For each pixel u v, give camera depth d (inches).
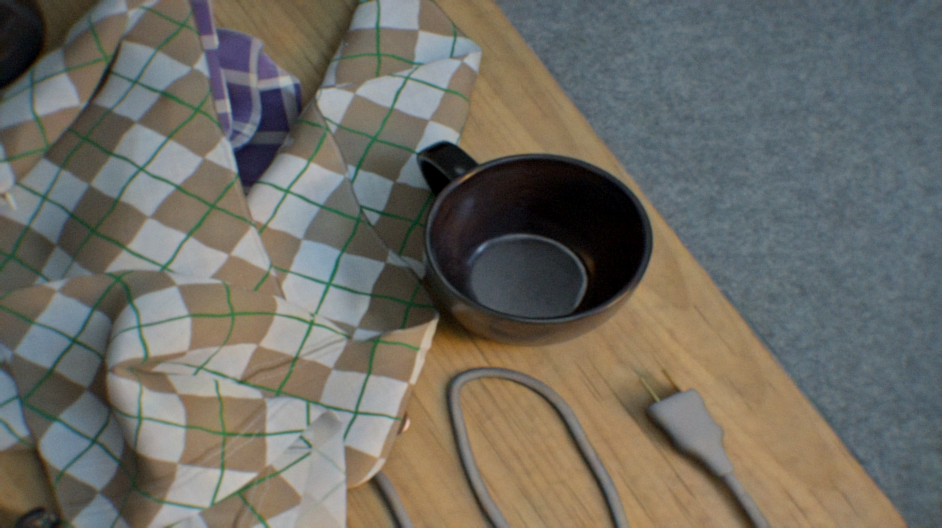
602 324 30.02
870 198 70.48
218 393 27.86
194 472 26.80
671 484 28.85
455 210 28.71
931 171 71.09
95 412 28.36
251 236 28.59
